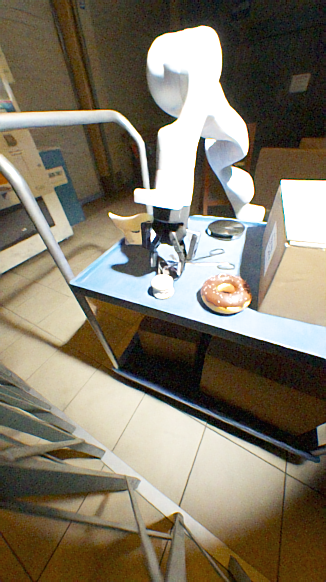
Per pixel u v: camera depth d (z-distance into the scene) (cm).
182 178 32.2
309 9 537.2
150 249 43.9
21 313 135.8
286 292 32.3
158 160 31.9
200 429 78.6
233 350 53.6
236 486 66.0
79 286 45.4
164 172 31.9
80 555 57.7
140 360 85.6
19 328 125.5
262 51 631.5
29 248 180.4
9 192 154.6
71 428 76.6
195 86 24.9
